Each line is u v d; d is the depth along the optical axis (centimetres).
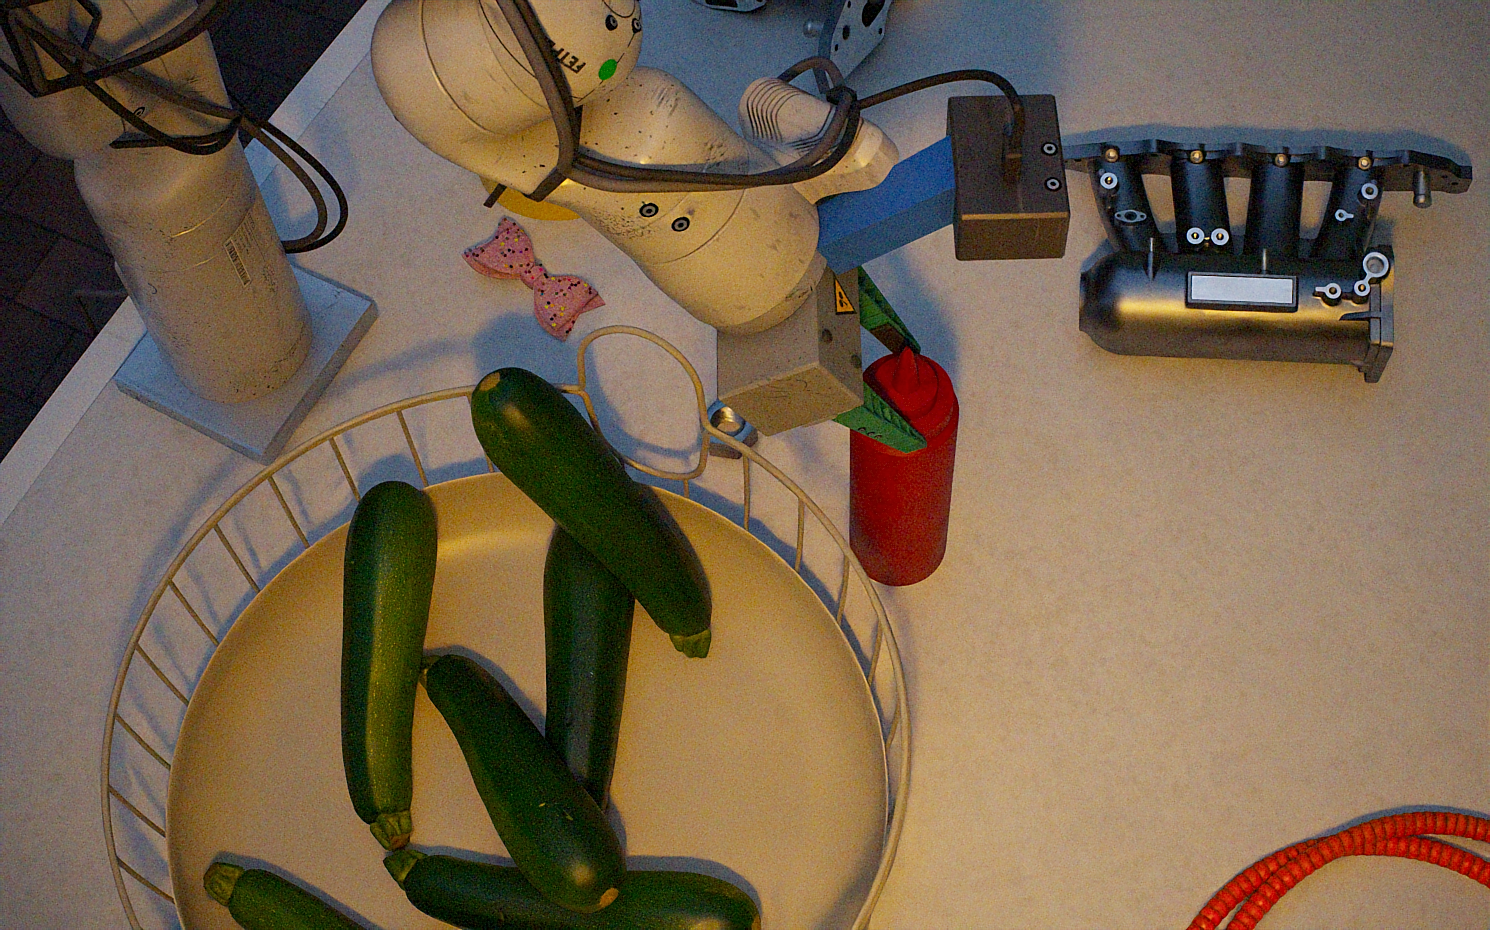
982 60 129.4
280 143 129.2
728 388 85.7
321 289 120.6
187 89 96.4
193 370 113.9
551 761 98.9
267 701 108.0
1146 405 115.7
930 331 118.9
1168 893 100.9
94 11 88.8
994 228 79.8
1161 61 128.7
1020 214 79.1
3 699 109.5
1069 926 100.4
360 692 102.9
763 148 85.9
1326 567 109.8
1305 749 104.4
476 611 110.7
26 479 117.2
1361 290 109.3
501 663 109.0
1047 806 103.7
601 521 101.9
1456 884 100.0
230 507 100.7
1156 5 131.3
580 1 70.2
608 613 105.2
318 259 123.9
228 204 103.3
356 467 116.1
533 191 77.6
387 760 102.6
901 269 121.3
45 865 104.4
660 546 103.6
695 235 80.2
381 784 102.2
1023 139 81.0
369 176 127.0
